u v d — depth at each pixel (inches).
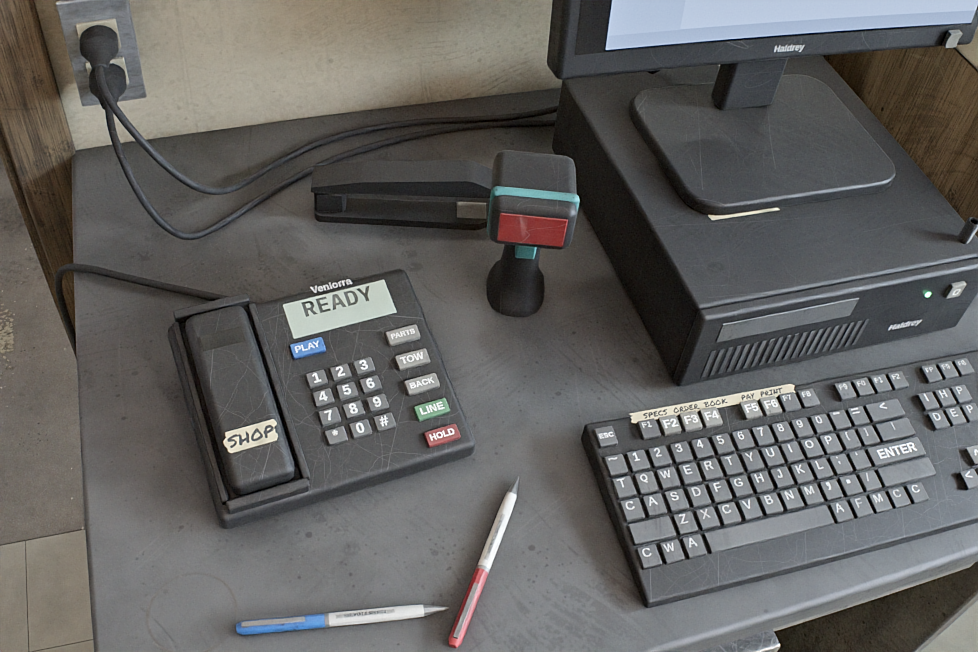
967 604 38.99
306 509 27.81
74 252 33.71
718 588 26.80
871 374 31.48
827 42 31.93
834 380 31.18
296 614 25.71
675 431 29.26
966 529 28.96
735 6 29.80
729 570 26.94
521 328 32.92
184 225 34.90
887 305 31.46
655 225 31.28
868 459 29.53
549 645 25.70
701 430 29.56
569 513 28.40
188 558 26.49
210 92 37.48
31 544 57.13
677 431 29.27
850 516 28.10
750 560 27.18
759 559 27.22
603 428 29.06
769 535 27.50
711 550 27.07
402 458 28.12
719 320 29.08
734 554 27.24
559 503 28.60
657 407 31.19
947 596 39.99
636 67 30.40
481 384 31.25
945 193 38.87
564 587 26.84
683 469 28.50
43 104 34.86
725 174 32.42
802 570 27.69
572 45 29.14
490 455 29.51
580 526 28.15
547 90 41.94
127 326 31.65
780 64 33.66
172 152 37.47
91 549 26.41
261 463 26.45
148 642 24.82
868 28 31.97
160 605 25.52
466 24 38.59
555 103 41.37
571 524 28.17
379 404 28.69
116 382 30.16
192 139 38.06
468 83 40.93
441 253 34.94
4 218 74.87
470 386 31.16
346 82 39.06
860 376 31.38
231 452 26.41
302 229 35.21
